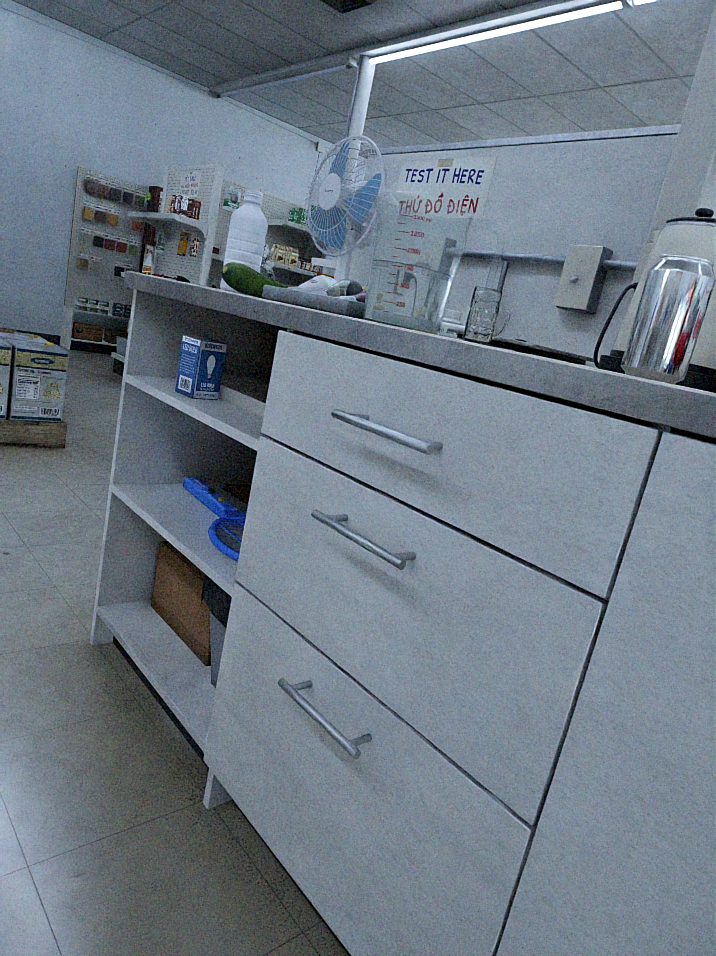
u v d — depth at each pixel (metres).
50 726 1.289
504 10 4.190
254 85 6.569
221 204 5.595
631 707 0.570
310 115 7.349
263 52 5.789
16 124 6.123
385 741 0.800
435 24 4.591
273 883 1.046
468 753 0.704
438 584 0.737
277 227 6.005
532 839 0.655
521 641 0.655
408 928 0.771
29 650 1.520
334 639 0.874
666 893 0.548
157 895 0.984
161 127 6.957
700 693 0.528
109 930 0.916
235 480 1.715
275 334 1.658
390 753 0.794
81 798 1.132
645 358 0.672
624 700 0.575
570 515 0.615
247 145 7.627
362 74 5.277
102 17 5.772
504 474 0.670
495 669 0.678
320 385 0.897
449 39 4.660
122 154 6.791
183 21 5.481
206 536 1.304
